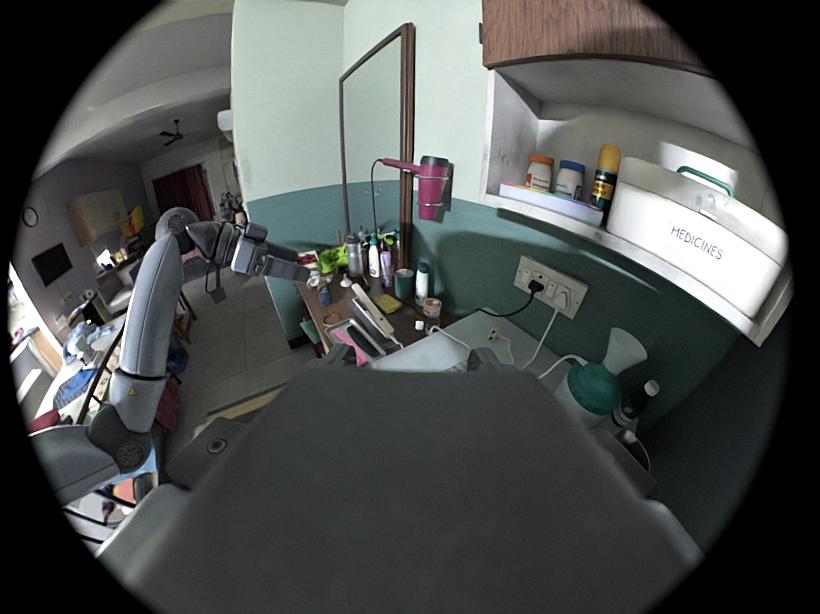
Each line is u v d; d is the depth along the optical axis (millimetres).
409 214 803
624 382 336
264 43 471
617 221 187
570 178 282
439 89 460
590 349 406
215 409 1113
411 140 632
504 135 290
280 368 1471
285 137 876
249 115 695
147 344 165
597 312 373
